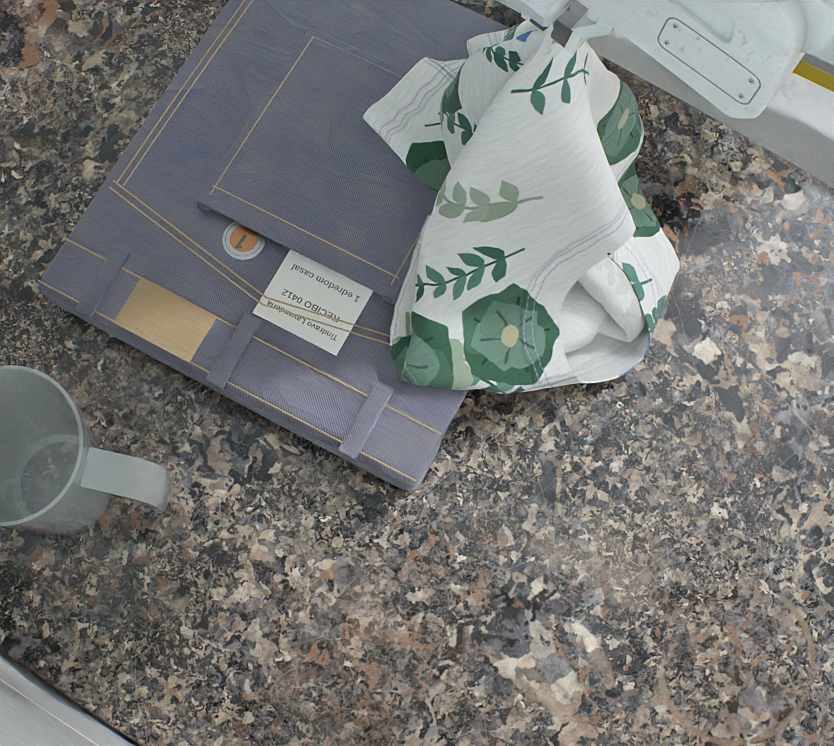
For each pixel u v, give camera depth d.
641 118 0.803
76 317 0.748
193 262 0.723
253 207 0.724
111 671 0.690
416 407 0.705
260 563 0.712
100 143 0.781
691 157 0.797
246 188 0.728
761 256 0.780
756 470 0.741
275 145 0.736
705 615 0.715
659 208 0.786
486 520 0.725
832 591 0.722
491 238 0.667
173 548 0.712
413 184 0.733
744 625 0.715
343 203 0.728
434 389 0.708
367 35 0.770
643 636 0.710
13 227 0.762
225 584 0.708
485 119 0.592
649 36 0.480
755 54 0.447
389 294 0.713
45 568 0.704
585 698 0.699
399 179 0.734
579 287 0.732
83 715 0.676
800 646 0.712
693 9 0.454
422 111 0.743
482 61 0.609
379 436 0.695
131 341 0.714
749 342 0.764
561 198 0.634
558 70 0.562
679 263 0.776
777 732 0.698
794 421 0.751
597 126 0.685
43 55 0.797
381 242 0.722
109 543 0.711
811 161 1.457
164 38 0.804
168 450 0.728
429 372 0.695
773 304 0.772
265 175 0.730
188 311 0.709
